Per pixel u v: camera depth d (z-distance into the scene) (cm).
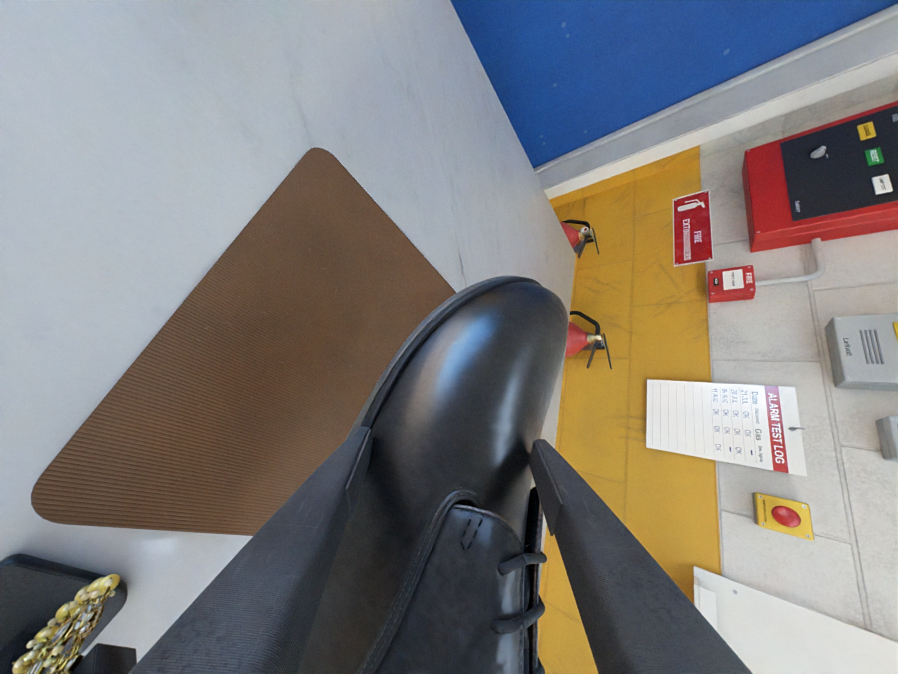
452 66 48.2
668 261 99.9
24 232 16.7
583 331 100.8
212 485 22.6
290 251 27.5
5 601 15.4
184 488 21.4
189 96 22.4
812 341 72.0
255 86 25.9
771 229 78.2
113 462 18.8
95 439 18.2
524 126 124.2
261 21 26.4
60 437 17.5
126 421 19.3
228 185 24.2
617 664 6.3
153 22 21.0
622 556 7.8
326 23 31.3
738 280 81.4
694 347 86.6
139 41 20.4
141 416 19.8
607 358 101.0
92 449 18.1
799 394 70.2
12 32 16.6
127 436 19.3
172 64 21.7
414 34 41.5
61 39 17.9
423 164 42.3
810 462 65.5
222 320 23.3
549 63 102.3
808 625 57.7
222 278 23.4
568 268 92.0
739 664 5.9
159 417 20.4
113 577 14.5
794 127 90.8
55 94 17.6
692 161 107.2
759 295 81.5
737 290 81.2
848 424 64.1
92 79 18.8
